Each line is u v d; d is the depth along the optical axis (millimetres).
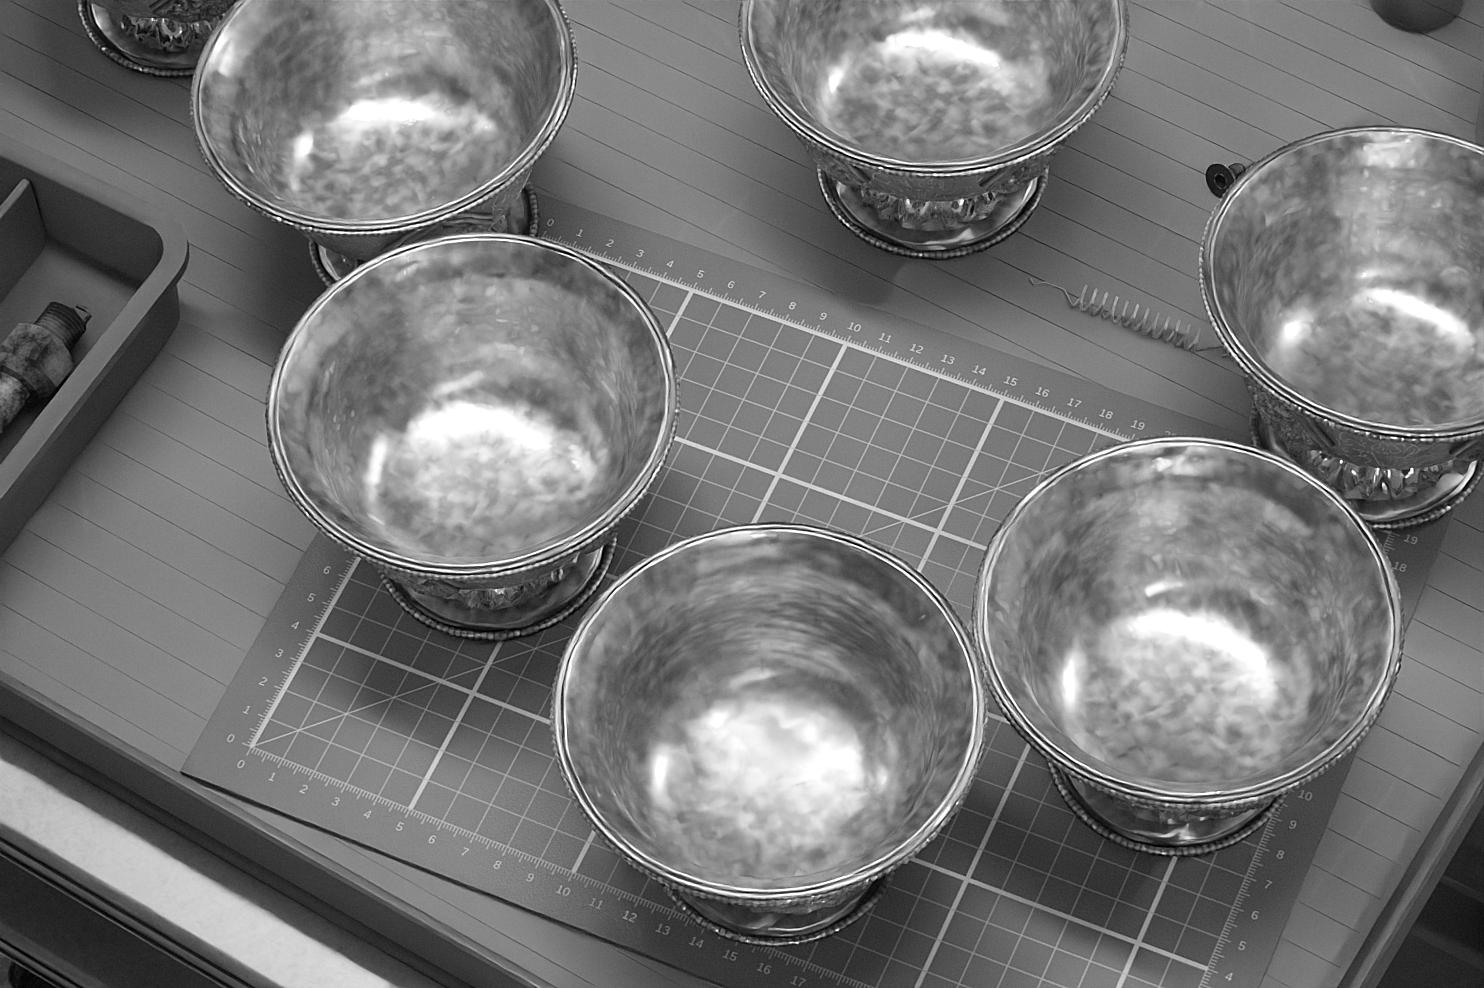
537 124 1130
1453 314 1140
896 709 1065
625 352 1096
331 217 1119
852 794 1064
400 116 1191
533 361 1129
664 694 1070
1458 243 1133
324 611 1129
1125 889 1075
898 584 1047
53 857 1119
